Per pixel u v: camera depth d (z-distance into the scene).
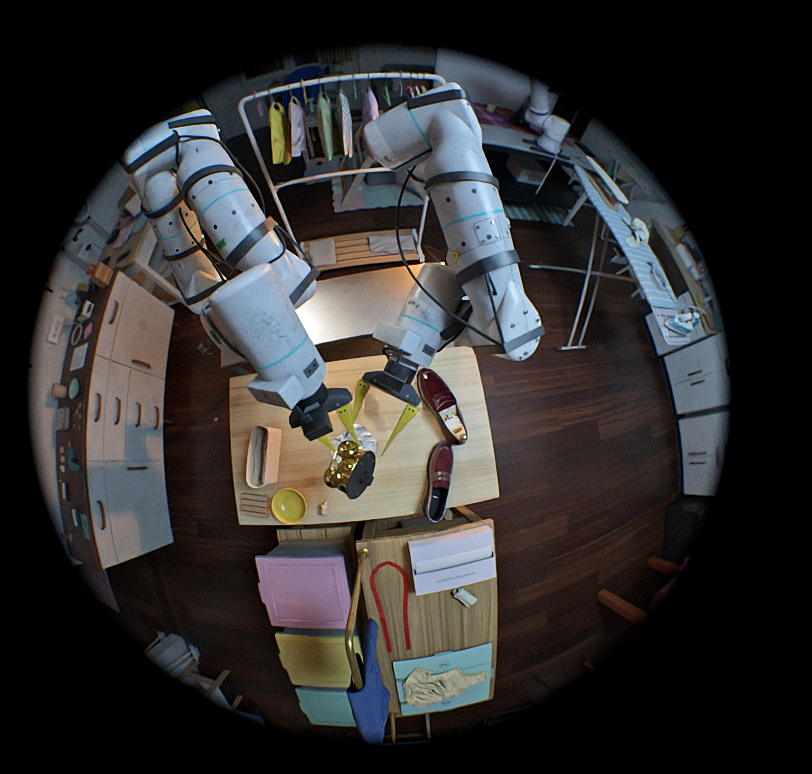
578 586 1.277
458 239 0.318
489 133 1.205
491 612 0.665
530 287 1.773
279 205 1.238
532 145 1.196
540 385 1.605
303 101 1.984
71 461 0.701
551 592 1.287
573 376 1.616
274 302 0.283
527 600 1.287
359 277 0.969
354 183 1.722
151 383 1.335
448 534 0.734
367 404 0.868
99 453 0.848
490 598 0.679
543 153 1.173
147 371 1.302
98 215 0.913
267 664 1.185
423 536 0.737
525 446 1.522
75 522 0.638
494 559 0.668
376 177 1.932
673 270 1.369
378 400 0.870
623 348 1.663
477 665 0.603
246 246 0.330
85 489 0.698
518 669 1.130
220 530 1.427
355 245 1.779
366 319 0.928
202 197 0.269
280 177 2.126
